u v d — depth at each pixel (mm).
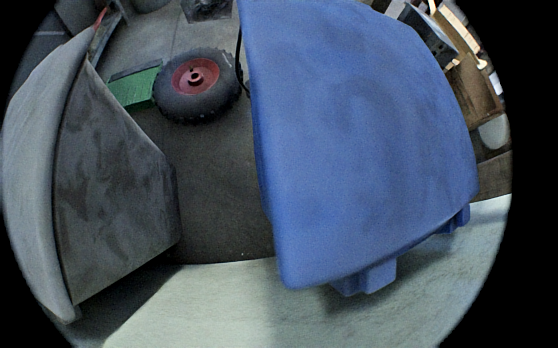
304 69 105
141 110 515
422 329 53
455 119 112
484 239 88
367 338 80
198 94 458
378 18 136
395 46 124
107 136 171
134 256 193
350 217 87
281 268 84
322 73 106
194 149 494
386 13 786
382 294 138
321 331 113
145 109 516
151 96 481
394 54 120
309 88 102
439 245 173
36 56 273
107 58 573
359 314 120
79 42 91
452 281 80
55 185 81
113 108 183
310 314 149
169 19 629
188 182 473
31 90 78
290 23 117
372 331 86
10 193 53
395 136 99
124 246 175
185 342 109
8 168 57
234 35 599
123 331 100
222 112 484
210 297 224
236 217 460
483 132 322
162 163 370
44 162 69
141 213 242
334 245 83
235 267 382
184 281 294
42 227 58
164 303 192
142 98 522
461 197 92
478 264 64
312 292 203
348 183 91
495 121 237
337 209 87
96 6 594
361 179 91
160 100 450
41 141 68
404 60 120
